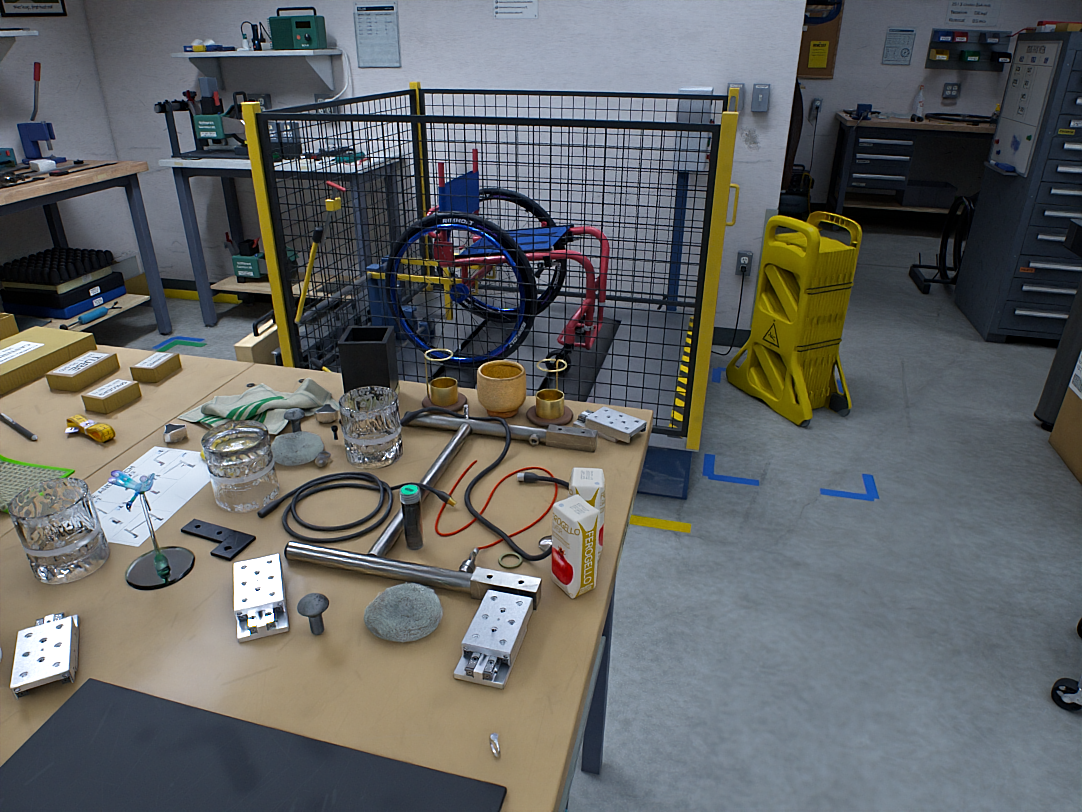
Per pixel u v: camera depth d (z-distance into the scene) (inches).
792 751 61.71
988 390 127.06
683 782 59.15
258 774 22.76
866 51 232.51
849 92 239.18
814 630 74.75
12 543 33.55
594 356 113.50
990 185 153.30
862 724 64.11
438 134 140.44
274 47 133.36
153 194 162.98
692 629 74.99
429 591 29.84
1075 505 94.83
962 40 217.55
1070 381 105.50
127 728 24.19
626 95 117.08
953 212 182.19
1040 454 106.95
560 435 41.60
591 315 103.92
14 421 43.85
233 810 21.62
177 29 143.91
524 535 34.58
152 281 143.25
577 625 29.24
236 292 169.15
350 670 27.03
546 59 129.31
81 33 147.08
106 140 157.48
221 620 29.28
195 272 147.70
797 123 169.11
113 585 31.06
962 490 98.26
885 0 224.72
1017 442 110.24
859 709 65.61
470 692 26.16
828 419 116.95
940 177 243.42
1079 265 135.41
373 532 34.72
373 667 27.18
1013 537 88.67
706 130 71.72
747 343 122.35
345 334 45.15
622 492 37.90
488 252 102.13
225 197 154.14
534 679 26.72
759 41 119.48
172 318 158.67
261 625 28.24
